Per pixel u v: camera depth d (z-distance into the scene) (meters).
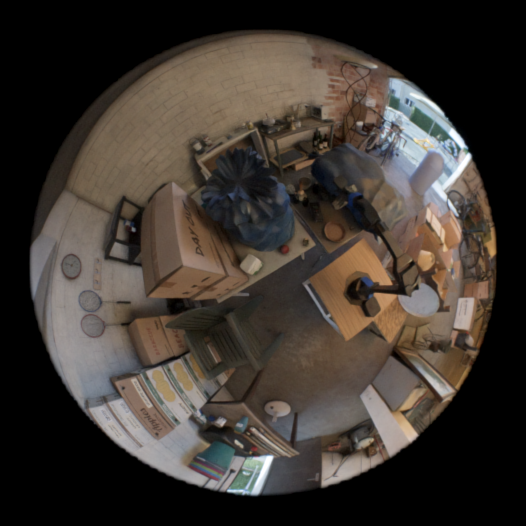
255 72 0.384
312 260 1.500
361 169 0.589
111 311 0.682
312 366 1.233
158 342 0.830
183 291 0.538
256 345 0.826
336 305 0.676
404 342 0.888
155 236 0.417
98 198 0.669
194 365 0.964
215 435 0.411
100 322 0.498
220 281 0.638
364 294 0.526
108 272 0.809
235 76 0.398
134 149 0.633
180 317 0.645
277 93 0.736
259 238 0.616
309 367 1.239
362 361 1.070
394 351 0.941
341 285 0.691
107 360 0.360
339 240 0.758
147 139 0.650
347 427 0.689
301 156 1.609
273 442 0.440
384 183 0.514
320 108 0.880
